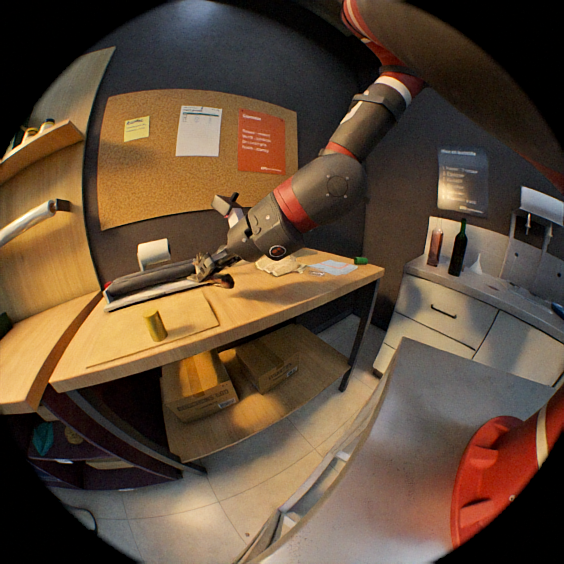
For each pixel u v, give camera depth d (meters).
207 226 0.733
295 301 0.390
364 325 0.747
